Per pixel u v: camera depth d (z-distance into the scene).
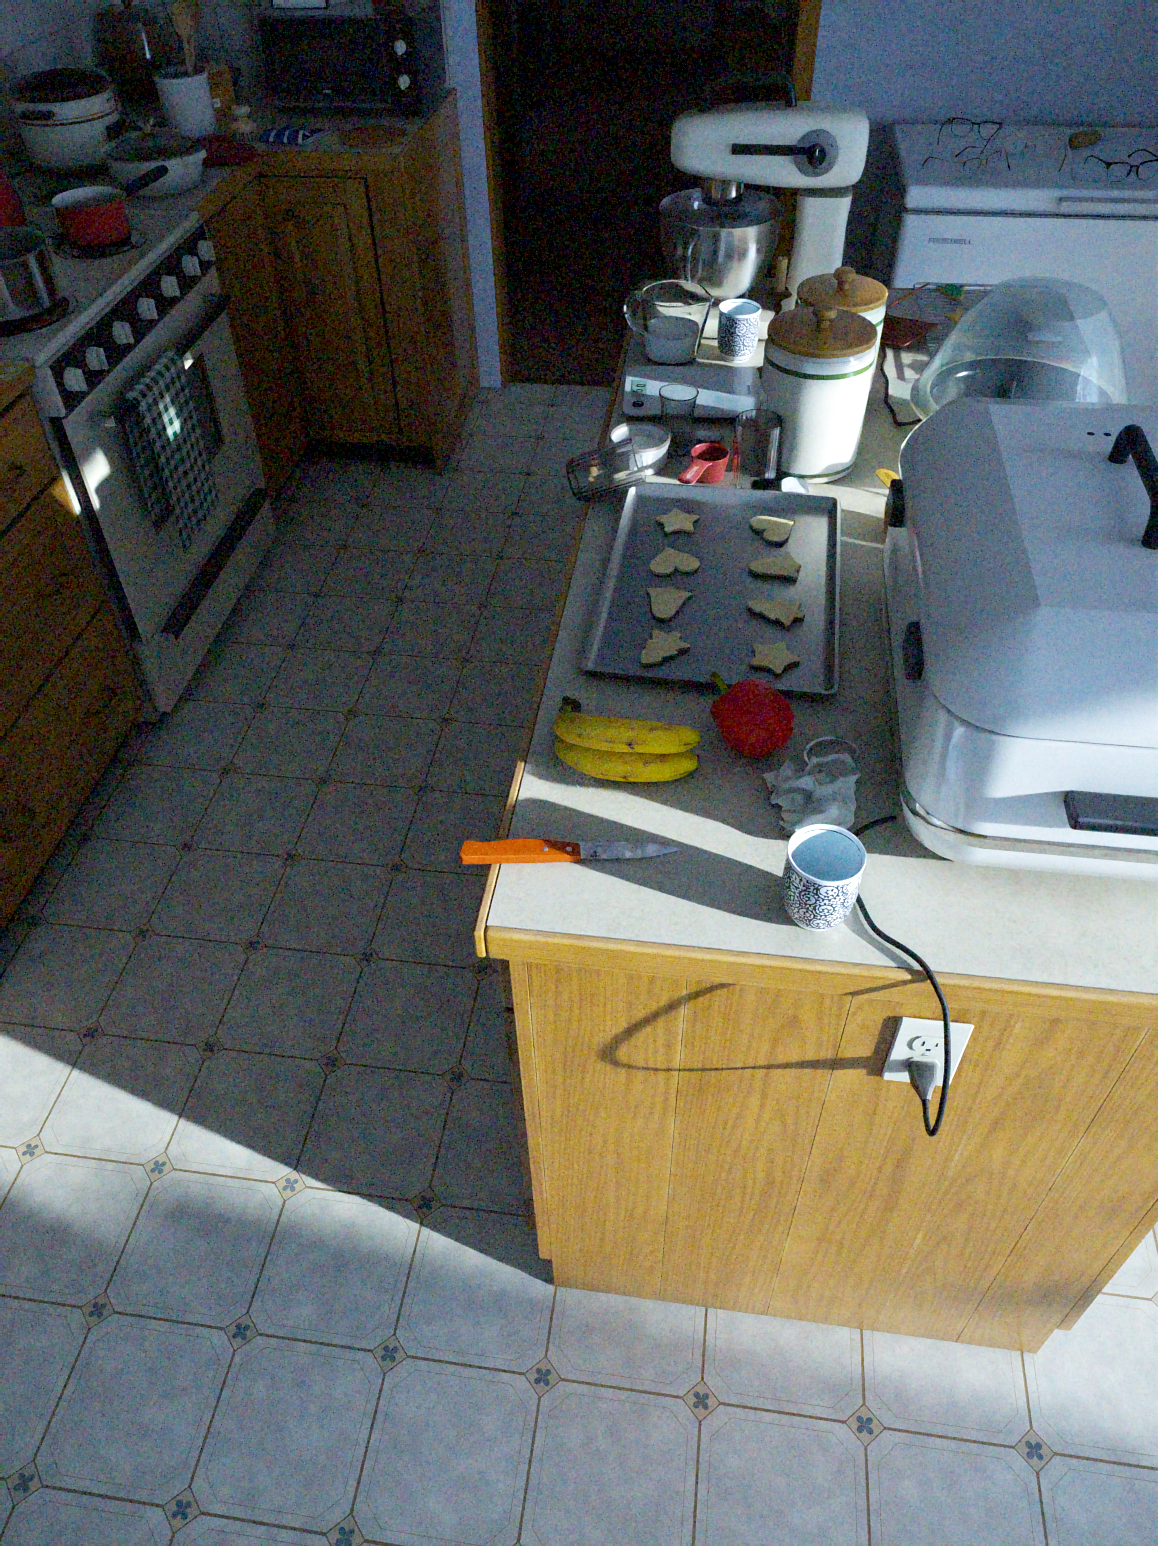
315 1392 1.606
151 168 2.525
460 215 3.423
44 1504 1.514
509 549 3.148
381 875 2.298
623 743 1.148
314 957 2.154
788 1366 1.617
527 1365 1.626
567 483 3.398
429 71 3.008
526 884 1.094
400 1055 1.997
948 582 1.009
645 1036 1.182
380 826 2.397
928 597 1.027
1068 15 2.915
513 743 2.575
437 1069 1.975
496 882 1.097
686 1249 1.541
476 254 3.561
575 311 4.315
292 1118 1.913
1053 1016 1.015
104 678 2.334
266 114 3.071
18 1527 1.496
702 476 1.616
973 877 1.088
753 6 4.602
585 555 1.500
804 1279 1.555
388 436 3.374
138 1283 1.721
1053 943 1.030
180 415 2.349
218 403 2.681
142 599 2.404
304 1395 1.603
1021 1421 1.560
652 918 1.060
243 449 2.840
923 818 1.043
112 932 2.208
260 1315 1.683
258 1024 2.049
